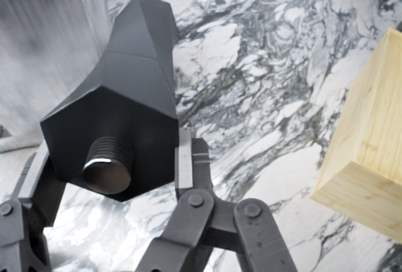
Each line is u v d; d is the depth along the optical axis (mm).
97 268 422
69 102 120
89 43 342
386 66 437
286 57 607
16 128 450
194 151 135
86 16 309
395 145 374
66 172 140
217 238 110
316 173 491
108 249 436
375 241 436
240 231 98
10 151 509
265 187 481
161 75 151
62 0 286
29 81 371
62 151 133
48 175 135
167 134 129
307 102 556
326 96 563
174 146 132
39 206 124
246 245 94
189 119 539
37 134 476
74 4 293
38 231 123
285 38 632
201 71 589
